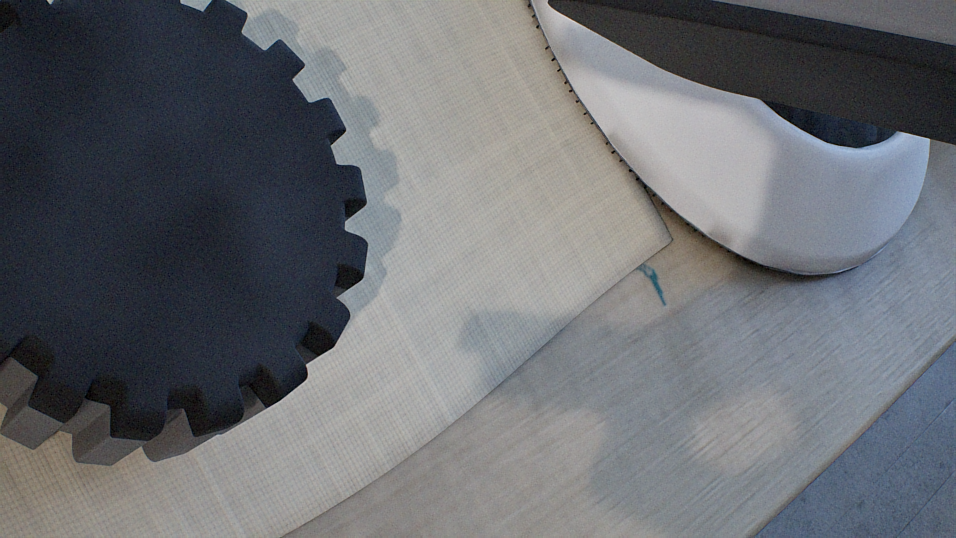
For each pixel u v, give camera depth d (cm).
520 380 25.6
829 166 30.4
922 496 179.3
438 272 25.3
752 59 8.9
